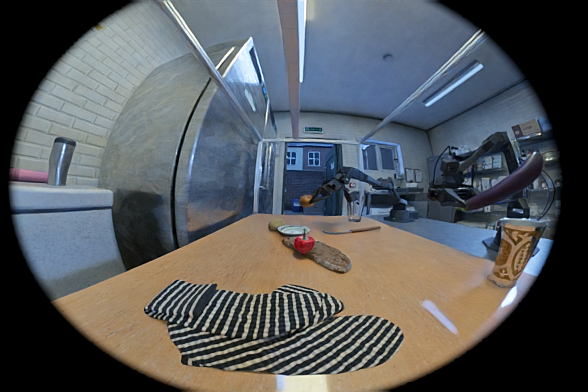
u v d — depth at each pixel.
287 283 0.143
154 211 0.287
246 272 0.166
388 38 0.380
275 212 2.082
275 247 0.278
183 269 0.139
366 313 0.069
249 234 0.362
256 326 0.054
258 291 0.121
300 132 2.164
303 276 0.161
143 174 0.300
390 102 1.480
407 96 1.203
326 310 0.076
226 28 0.418
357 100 1.640
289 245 0.276
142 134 0.318
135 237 0.287
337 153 2.261
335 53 0.785
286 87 1.509
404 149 2.023
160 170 0.295
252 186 0.838
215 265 0.173
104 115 0.283
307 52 0.822
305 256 0.231
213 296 0.087
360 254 0.225
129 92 0.363
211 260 0.187
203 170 0.347
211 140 0.366
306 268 0.186
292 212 4.508
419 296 0.068
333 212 2.229
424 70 0.602
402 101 1.359
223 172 0.467
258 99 0.758
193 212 0.305
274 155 1.672
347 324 0.057
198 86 0.318
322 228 0.452
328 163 2.911
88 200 0.119
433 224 0.466
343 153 2.078
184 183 0.285
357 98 1.588
